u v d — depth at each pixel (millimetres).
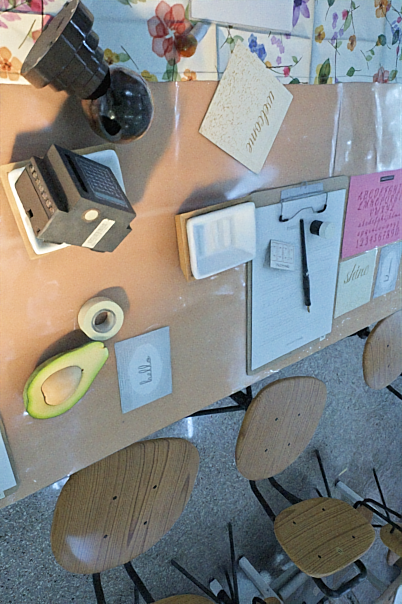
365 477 3393
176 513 1217
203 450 1997
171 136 525
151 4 457
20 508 1480
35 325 502
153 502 1140
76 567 1046
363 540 1289
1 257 453
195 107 532
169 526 1218
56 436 573
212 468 2090
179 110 520
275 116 610
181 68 501
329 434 2743
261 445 1360
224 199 609
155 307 600
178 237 568
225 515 2311
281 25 559
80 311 528
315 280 801
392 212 892
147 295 585
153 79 485
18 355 501
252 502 2440
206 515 2198
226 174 596
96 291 535
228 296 682
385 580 4894
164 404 677
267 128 609
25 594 1629
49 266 488
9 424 525
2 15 382
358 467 3232
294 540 1193
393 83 752
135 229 539
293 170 674
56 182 371
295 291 775
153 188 535
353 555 1227
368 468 3366
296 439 1485
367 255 891
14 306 479
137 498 1096
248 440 1303
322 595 2940
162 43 478
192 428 1894
